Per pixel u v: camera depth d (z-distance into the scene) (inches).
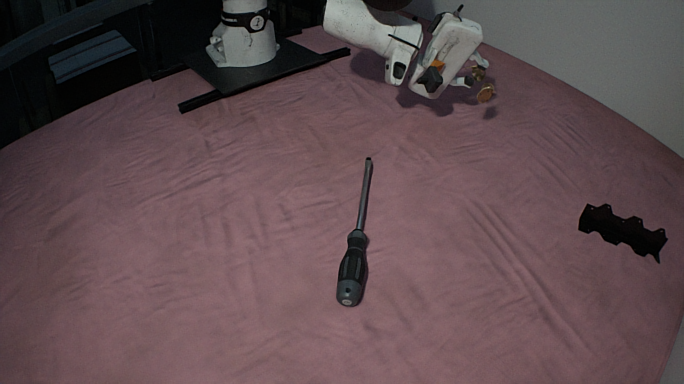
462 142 31.14
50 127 33.70
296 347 18.51
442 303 20.31
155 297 20.29
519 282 21.06
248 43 37.60
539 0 39.00
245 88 37.09
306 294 20.86
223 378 17.07
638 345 16.75
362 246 22.19
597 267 21.43
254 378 17.17
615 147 31.61
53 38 61.26
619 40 32.85
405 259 22.59
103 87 89.64
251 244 23.36
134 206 25.54
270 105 34.99
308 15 129.28
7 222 23.83
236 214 25.16
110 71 88.72
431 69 26.76
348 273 20.33
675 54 27.43
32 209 25.00
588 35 35.93
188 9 170.68
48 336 17.51
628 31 31.36
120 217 24.73
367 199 26.24
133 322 18.98
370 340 18.80
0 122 101.35
